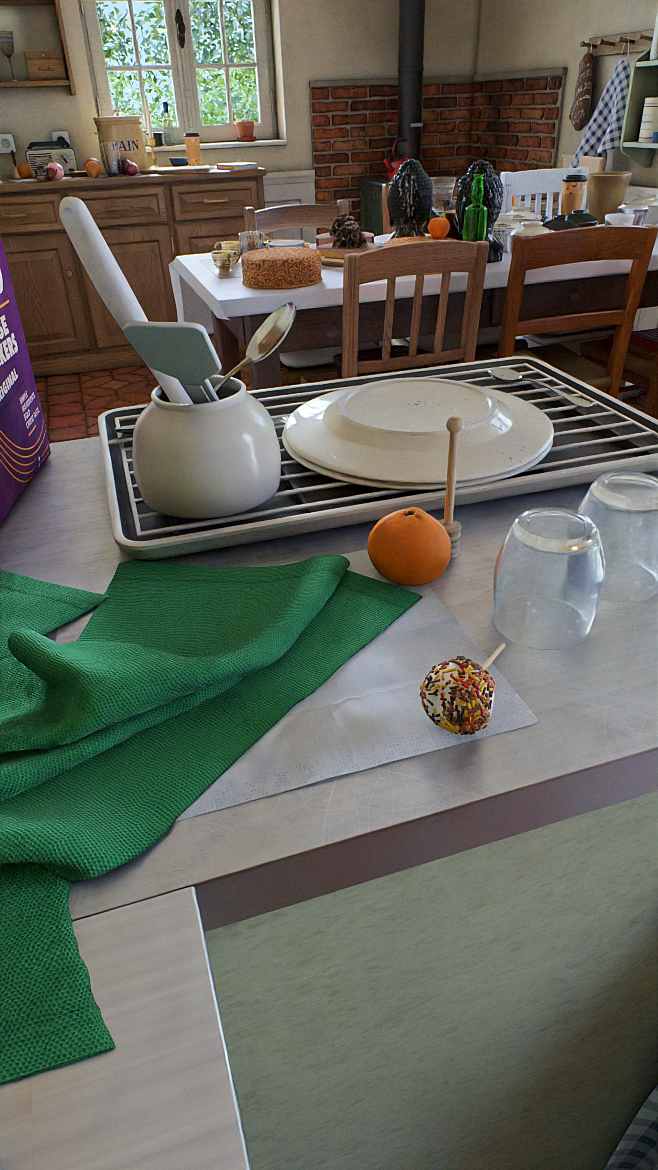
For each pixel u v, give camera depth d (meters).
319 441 0.668
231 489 0.567
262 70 4.059
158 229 3.721
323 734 0.412
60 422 3.348
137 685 0.396
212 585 0.542
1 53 3.567
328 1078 0.499
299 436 0.685
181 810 0.370
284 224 2.499
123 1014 0.290
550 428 0.686
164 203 3.670
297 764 0.395
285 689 0.441
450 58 4.180
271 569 0.554
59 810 0.359
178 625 0.501
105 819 0.358
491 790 0.377
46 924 0.320
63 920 0.322
